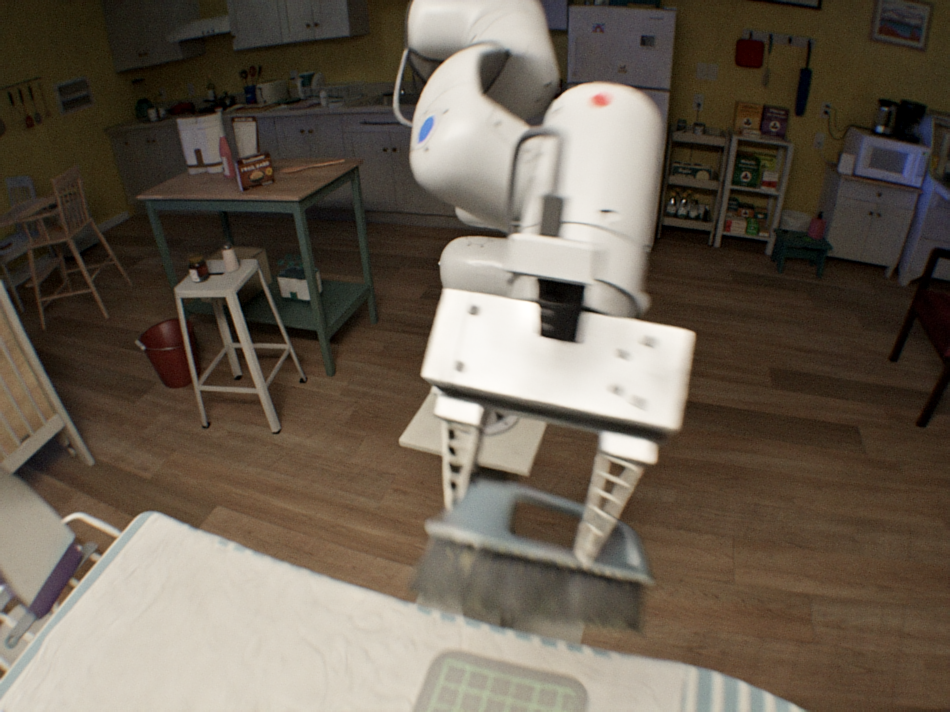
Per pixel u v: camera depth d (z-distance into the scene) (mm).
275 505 1870
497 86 430
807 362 2463
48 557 581
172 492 1912
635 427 273
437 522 254
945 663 1180
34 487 1902
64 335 2938
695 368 2462
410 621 590
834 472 1868
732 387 2333
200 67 4313
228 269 1976
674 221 3575
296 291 2558
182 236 4184
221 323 2299
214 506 1861
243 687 516
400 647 563
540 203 219
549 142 306
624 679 519
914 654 1229
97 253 4051
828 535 1634
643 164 292
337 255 3643
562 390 268
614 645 1404
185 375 2438
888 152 2814
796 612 1418
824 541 1617
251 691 513
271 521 1809
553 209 218
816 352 2531
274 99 4005
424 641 569
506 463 829
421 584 241
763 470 1911
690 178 3373
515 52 404
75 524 1757
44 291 3508
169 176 4405
